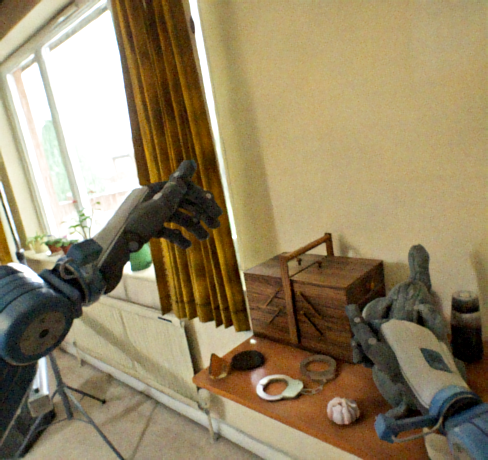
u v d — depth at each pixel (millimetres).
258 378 909
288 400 814
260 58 1117
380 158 969
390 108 919
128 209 488
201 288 1315
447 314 968
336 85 991
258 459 1650
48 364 2821
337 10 936
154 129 1210
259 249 1335
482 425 409
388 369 551
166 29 1092
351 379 847
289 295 958
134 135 1330
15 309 361
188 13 1098
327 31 967
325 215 1121
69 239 2423
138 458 1771
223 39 1185
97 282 438
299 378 882
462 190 867
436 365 526
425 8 816
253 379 908
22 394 408
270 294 1020
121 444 1879
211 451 1739
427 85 854
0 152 2747
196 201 581
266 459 1632
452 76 818
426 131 881
